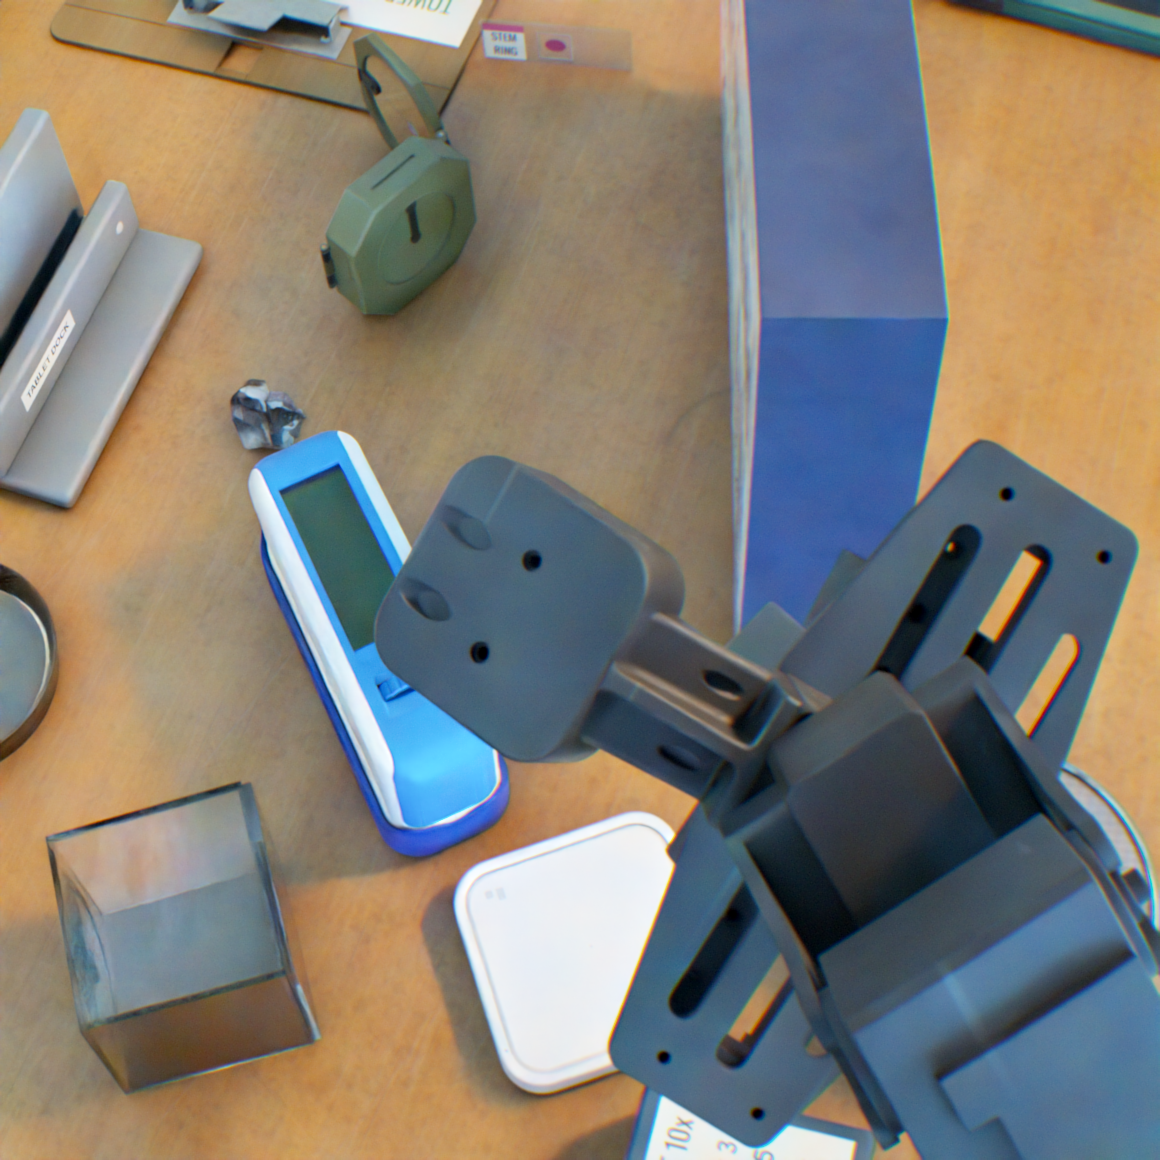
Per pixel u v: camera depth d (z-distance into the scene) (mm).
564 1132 709
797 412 628
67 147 1028
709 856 403
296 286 942
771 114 631
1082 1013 273
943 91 897
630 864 739
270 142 993
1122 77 873
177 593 874
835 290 591
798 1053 402
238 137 1000
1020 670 382
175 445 914
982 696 328
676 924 406
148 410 928
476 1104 724
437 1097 729
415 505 863
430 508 860
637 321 880
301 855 795
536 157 943
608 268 899
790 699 362
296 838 800
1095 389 797
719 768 380
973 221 856
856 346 595
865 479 651
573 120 948
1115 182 845
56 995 793
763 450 650
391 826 765
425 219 889
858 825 329
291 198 970
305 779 812
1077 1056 273
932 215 594
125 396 925
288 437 895
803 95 632
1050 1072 275
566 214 921
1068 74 882
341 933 774
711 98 932
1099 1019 272
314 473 794
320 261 946
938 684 340
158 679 854
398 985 756
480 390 884
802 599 721
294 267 948
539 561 383
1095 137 860
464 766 726
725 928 418
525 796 781
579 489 845
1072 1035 273
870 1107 298
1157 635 735
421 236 895
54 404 930
